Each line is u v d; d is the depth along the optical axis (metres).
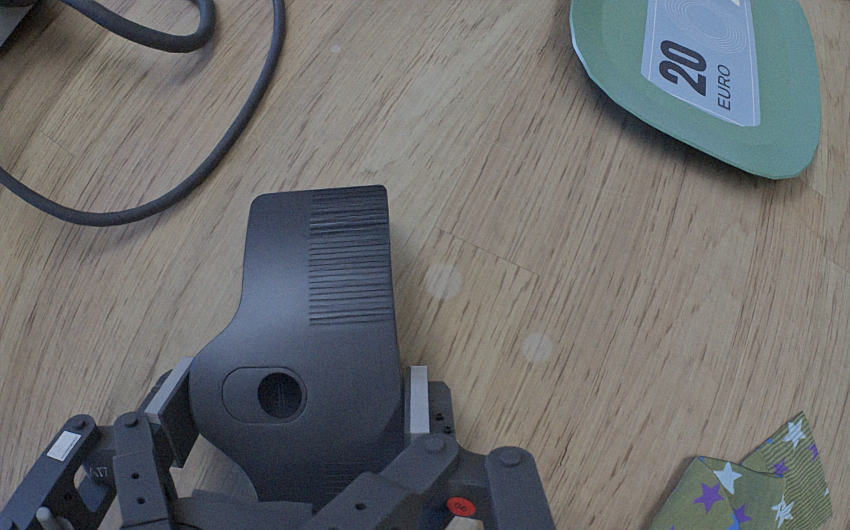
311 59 0.221
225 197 0.194
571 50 0.238
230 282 0.183
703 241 0.211
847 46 0.285
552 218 0.207
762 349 0.197
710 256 0.209
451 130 0.215
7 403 0.145
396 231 0.198
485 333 0.188
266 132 0.206
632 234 0.208
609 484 0.173
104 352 0.165
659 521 0.161
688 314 0.199
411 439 0.127
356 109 0.214
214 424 0.134
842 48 0.282
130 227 0.184
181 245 0.185
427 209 0.202
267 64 0.211
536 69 0.232
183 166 0.196
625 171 0.218
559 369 0.186
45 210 0.156
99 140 0.195
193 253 0.184
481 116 0.219
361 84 0.219
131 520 0.073
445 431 0.132
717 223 0.215
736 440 0.182
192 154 0.199
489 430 0.176
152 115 0.203
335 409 0.141
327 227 0.167
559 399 0.182
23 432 0.143
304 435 0.137
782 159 0.219
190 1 0.228
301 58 0.220
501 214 0.205
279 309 0.151
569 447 0.176
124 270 0.178
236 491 0.156
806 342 0.201
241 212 0.193
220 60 0.216
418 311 0.188
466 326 0.188
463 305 0.191
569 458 0.175
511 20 0.241
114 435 0.110
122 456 0.092
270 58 0.212
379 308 0.155
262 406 0.138
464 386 0.181
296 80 0.216
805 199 0.228
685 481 0.167
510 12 0.243
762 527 0.151
